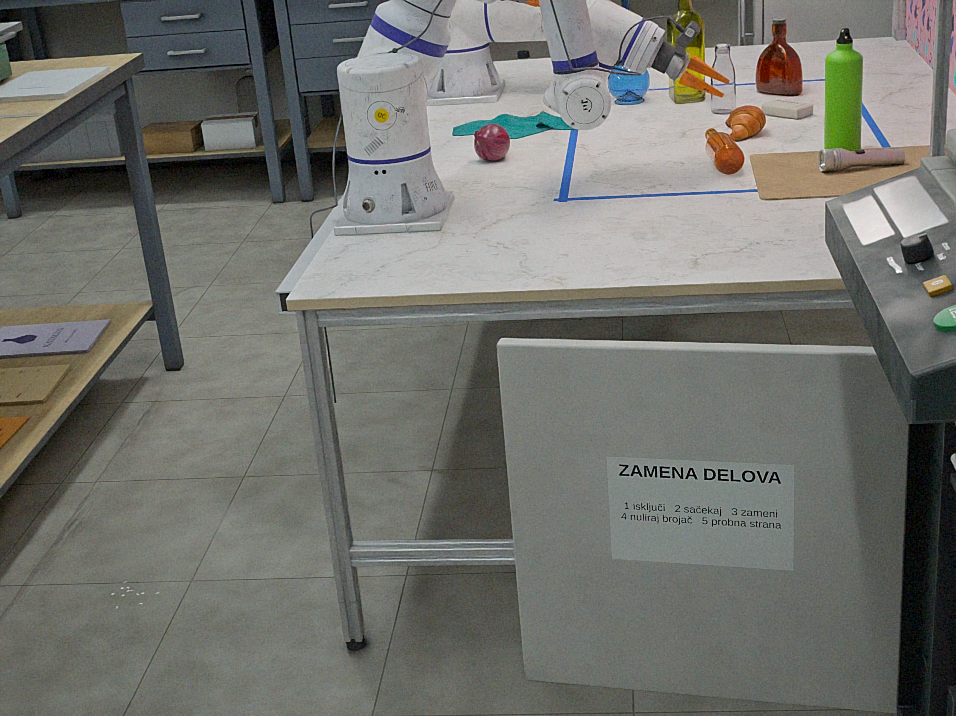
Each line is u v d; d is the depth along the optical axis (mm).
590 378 1465
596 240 2419
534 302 2235
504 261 2357
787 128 3012
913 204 1222
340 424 3462
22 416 3179
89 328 3651
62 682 2540
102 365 3427
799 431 1428
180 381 3804
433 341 3918
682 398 1447
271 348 3972
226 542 2964
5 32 3402
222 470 3282
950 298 1028
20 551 3004
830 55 2718
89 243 5078
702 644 1564
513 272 2302
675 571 1535
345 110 2528
